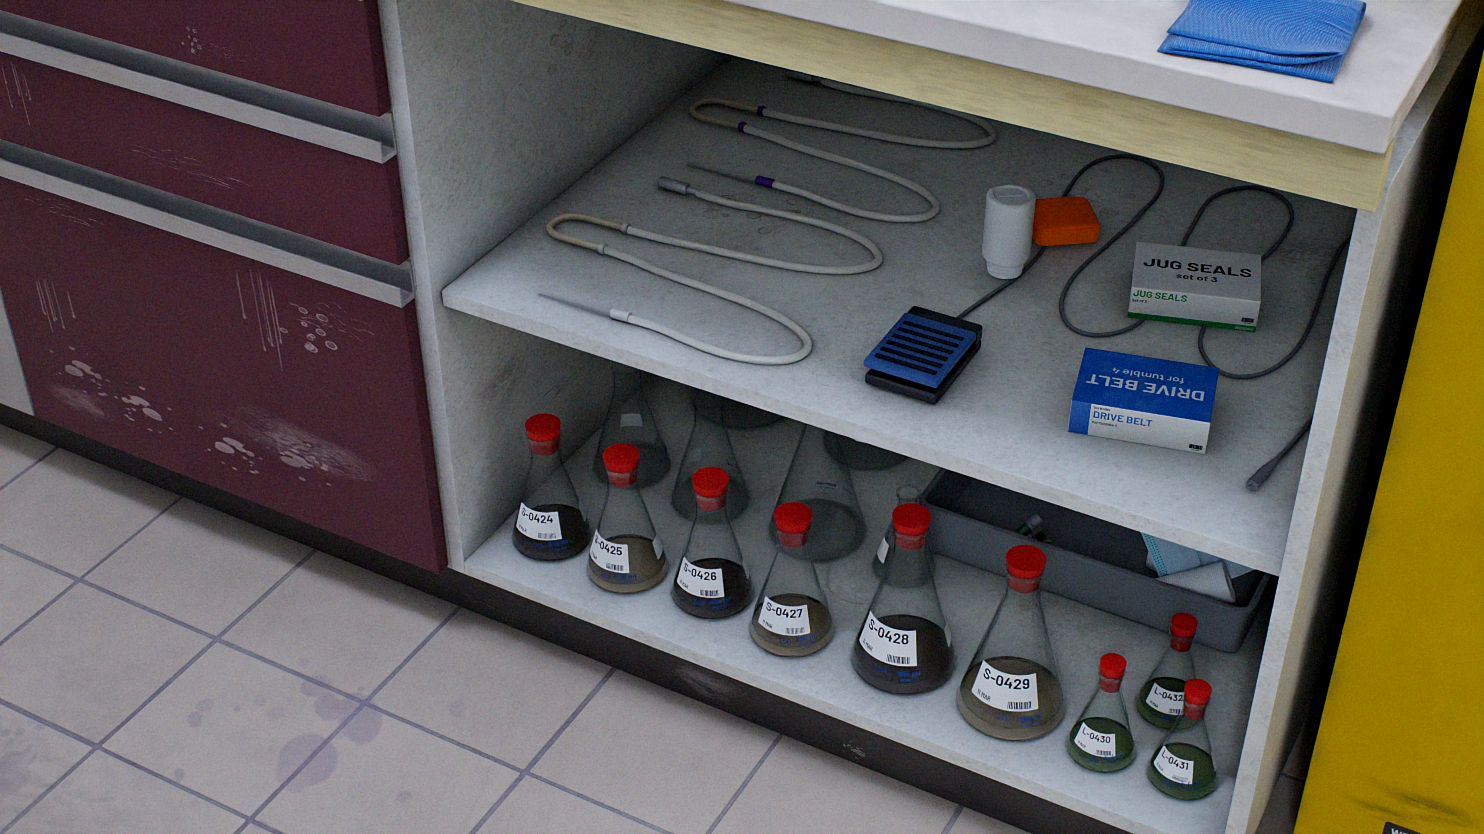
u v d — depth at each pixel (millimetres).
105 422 2276
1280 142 1332
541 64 1959
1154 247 1905
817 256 1961
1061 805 1850
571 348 2185
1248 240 1982
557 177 2050
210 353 2101
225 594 2245
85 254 2117
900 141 2144
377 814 1978
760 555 2116
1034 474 1677
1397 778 1761
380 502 2094
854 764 2029
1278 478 1671
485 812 1979
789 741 2056
